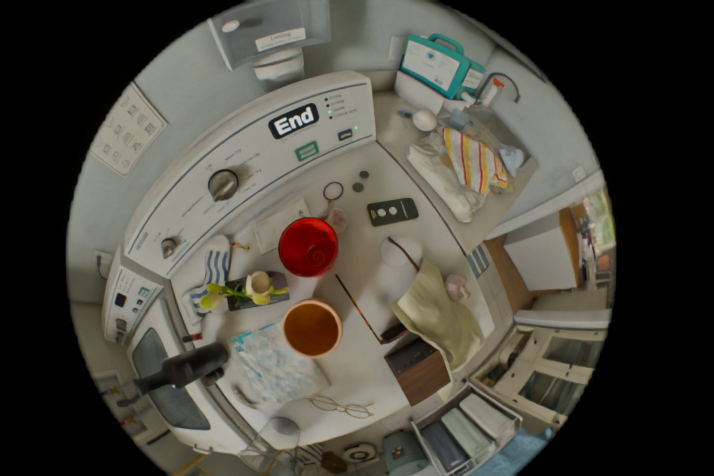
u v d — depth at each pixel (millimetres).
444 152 349
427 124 336
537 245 821
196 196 242
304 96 208
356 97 246
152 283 278
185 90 117
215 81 155
